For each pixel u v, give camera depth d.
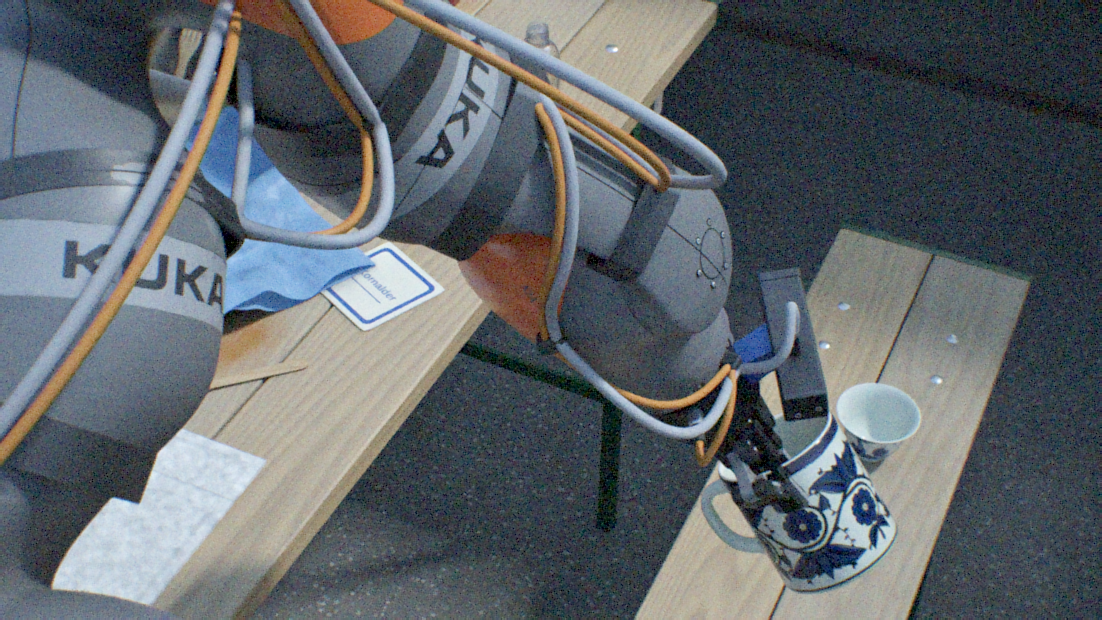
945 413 1.766
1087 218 2.780
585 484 2.302
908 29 3.243
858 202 2.809
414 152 0.819
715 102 3.039
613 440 2.100
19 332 0.630
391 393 1.363
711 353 1.026
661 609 1.560
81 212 0.644
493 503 2.273
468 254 0.881
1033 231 2.751
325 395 1.361
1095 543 2.227
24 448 0.627
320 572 2.177
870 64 3.144
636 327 0.951
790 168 2.883
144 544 1.230
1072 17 3.283
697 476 2.316
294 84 0.760
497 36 0.652
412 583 2.164
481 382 2.459
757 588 1.580
